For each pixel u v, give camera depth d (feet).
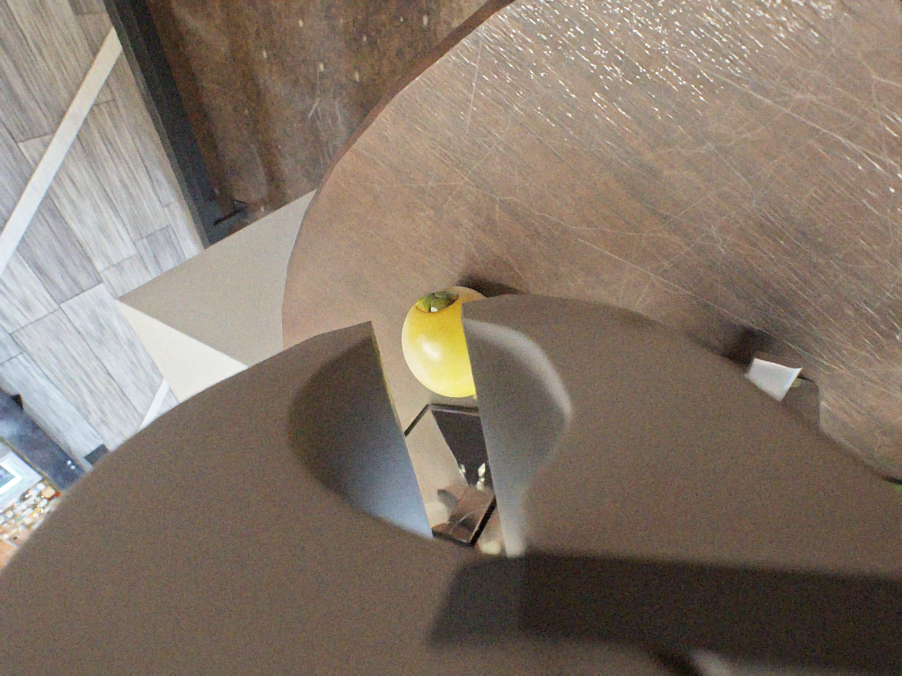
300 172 5.072
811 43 0.334
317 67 4.127
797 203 0.397
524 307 0.260
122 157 5.005
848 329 0.437
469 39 0.455
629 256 0.507
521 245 0.572
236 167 5.596
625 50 0.394
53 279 4.839
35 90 4.183
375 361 0.273
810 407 0.456
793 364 0.434
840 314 0.432
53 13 4.104
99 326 5.425
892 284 0.397
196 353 2.140
